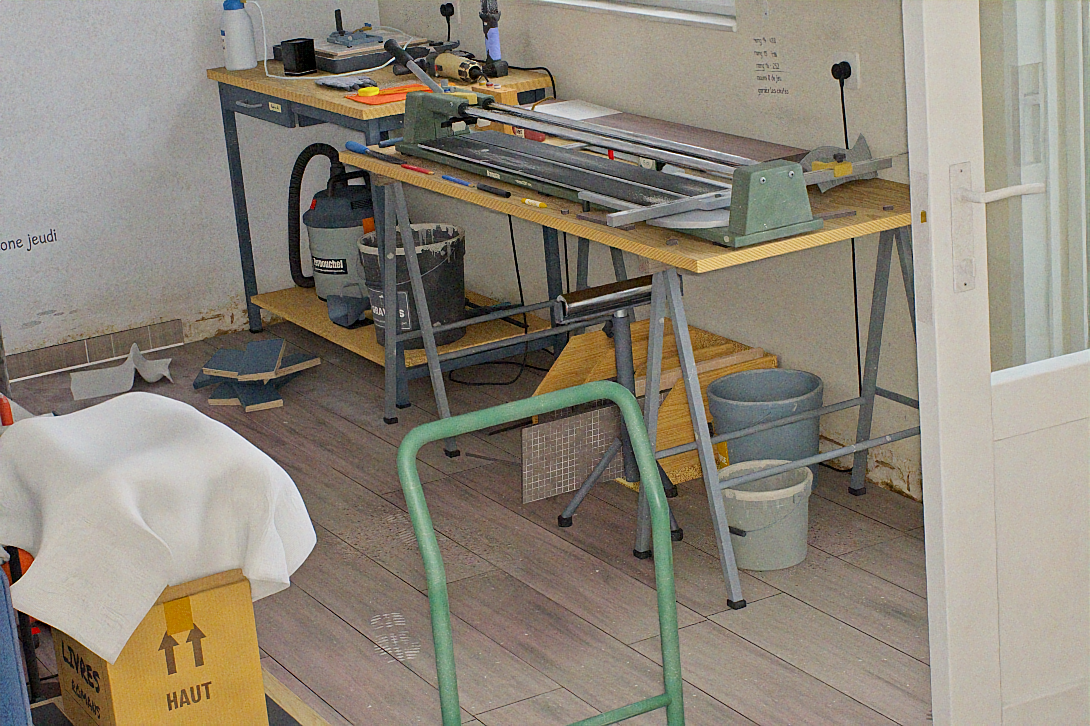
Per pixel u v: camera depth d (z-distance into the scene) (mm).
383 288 6188
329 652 4657
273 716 4073
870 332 5082
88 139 6876
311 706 4407
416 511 2854
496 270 6903
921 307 3607
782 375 5437
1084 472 3803
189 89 7001
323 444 6020
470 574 5010
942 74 3478
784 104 5333
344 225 6878
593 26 6055
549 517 5319
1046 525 3794
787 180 4505
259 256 7234
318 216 6918
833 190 4949
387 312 5982
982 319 3617
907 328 5091
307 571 5119
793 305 5484
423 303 5793
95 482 3693
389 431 6078
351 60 6661
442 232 6538
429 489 5590
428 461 5802
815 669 4364
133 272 7037
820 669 4362
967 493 3683
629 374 5134
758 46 5377
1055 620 3849
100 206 6939
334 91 6338
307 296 7099
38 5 6715
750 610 4673
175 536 3785
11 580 4728
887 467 5270
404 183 7371
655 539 3014
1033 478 3759
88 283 6972
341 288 6674
